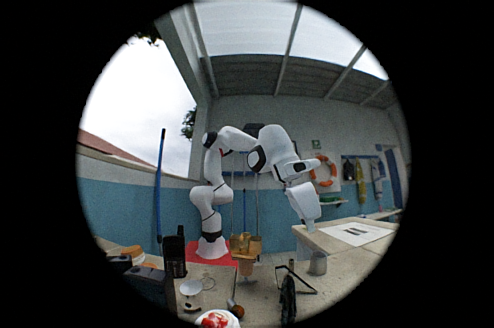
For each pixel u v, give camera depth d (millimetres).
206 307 143
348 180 1875
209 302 155
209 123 2270
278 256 1529
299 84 2115
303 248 519
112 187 467
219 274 246
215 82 2033
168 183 1000
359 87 1927
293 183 1943
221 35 1246
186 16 934
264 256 1560
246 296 175
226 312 111
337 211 1791
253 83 2136
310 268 235
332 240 381
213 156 686
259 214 1822
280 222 1781
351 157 2025
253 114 2310
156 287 93
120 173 524
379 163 1907
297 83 2095
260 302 158
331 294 145
